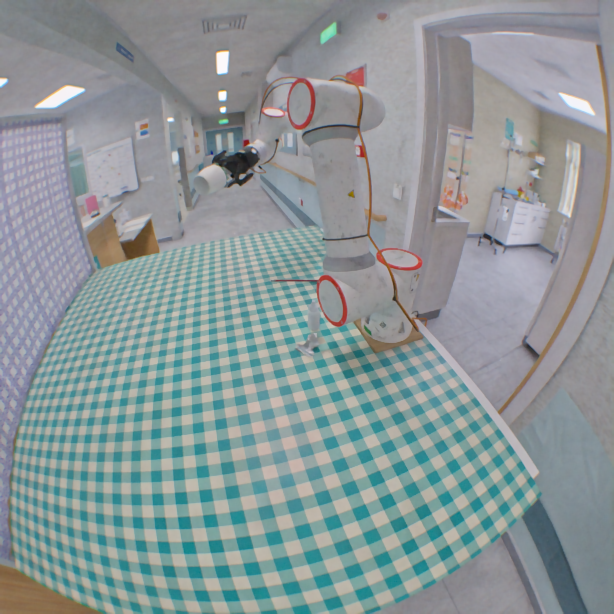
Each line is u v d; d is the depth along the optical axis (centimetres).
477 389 54.8
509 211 323.7
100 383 55.7
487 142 286.7
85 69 99.7
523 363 165.8
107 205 155.7
